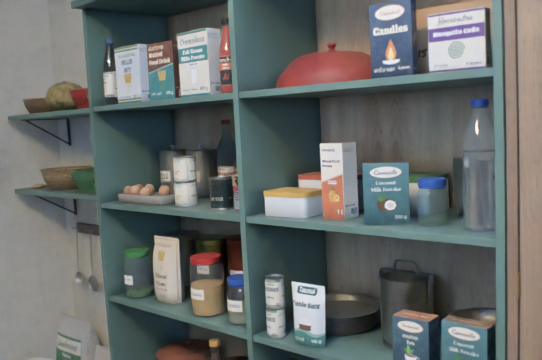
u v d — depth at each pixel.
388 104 1.803
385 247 1.865
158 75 1.934
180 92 1.909
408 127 1.767
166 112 2.438
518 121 1.079
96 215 2.957
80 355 2.886
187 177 2.001
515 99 1.070
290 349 1.672
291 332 1.775
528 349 1.105
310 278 1.962
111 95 2.135
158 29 2.395
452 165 1.689
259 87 1.757
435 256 1.755
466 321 1.350
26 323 3.013
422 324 1.402
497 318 1.262
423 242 1.776
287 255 1.873
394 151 1.807
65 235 3.161
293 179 1.883
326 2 1.909
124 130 2.293
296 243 1.904
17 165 2.957
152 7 2.215
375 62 1.410
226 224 2.329
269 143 1.797
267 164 1.793
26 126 2.985
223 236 2.260
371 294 1.919
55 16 3.011
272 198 1.703
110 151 2.250
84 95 2.488
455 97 1.661
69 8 2.917
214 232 2.380
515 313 1.112
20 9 2.940
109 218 2.256
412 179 1.595
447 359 1.371
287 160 1.859
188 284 2.341
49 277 3.100
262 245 1.788
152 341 2.420
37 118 2.742
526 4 1.041
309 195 1.648
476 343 1.316
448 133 1.686
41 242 3.062
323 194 1.616
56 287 3.131
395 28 1.365
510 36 1.063
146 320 2.395
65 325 3.011
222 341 2.422
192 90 1.838
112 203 2.195
